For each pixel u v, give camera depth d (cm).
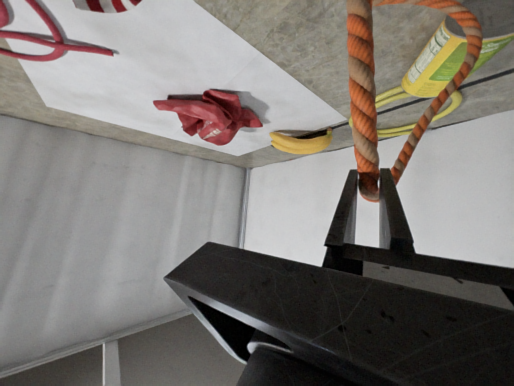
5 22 24.1
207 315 5.8
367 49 7.5
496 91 33.8
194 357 107.2
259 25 23.7
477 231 40.4
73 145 62.7
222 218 97.0
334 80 32.9
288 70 31.1
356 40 7.7
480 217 40.4
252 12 22.1
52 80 36.6
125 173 72.4
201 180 92.3
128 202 71.7
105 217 67.1
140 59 30.1
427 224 47.2
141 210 73.8
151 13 22.7
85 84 37.4
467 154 43.7
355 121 8.3
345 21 22.7
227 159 91.8
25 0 21.2
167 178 81.5
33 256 55.2
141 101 42.7
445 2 18.2
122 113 48.9
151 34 25.6
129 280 69.5
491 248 38.4
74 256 60.6
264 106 42.3
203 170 93.4
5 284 51.9
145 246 73.7
